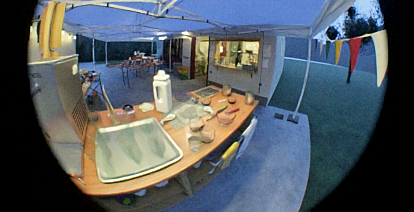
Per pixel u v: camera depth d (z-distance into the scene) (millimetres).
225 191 472
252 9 1742
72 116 125
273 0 1288
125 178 114
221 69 3342
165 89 634
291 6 1142
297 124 1376
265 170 663
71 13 564
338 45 383
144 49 9909
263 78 2395
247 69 2413
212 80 3643
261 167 730
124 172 142
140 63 3414
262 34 2177
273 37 2155
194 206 270
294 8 1142
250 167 774
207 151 375
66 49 668
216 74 3500
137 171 179
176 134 472
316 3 649
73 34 908
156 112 646
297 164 534
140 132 414
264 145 1118
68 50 750
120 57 8296
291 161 637
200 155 347
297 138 1020
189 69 4577
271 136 1280
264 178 545
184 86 3667
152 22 4002
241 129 983
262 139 1260
